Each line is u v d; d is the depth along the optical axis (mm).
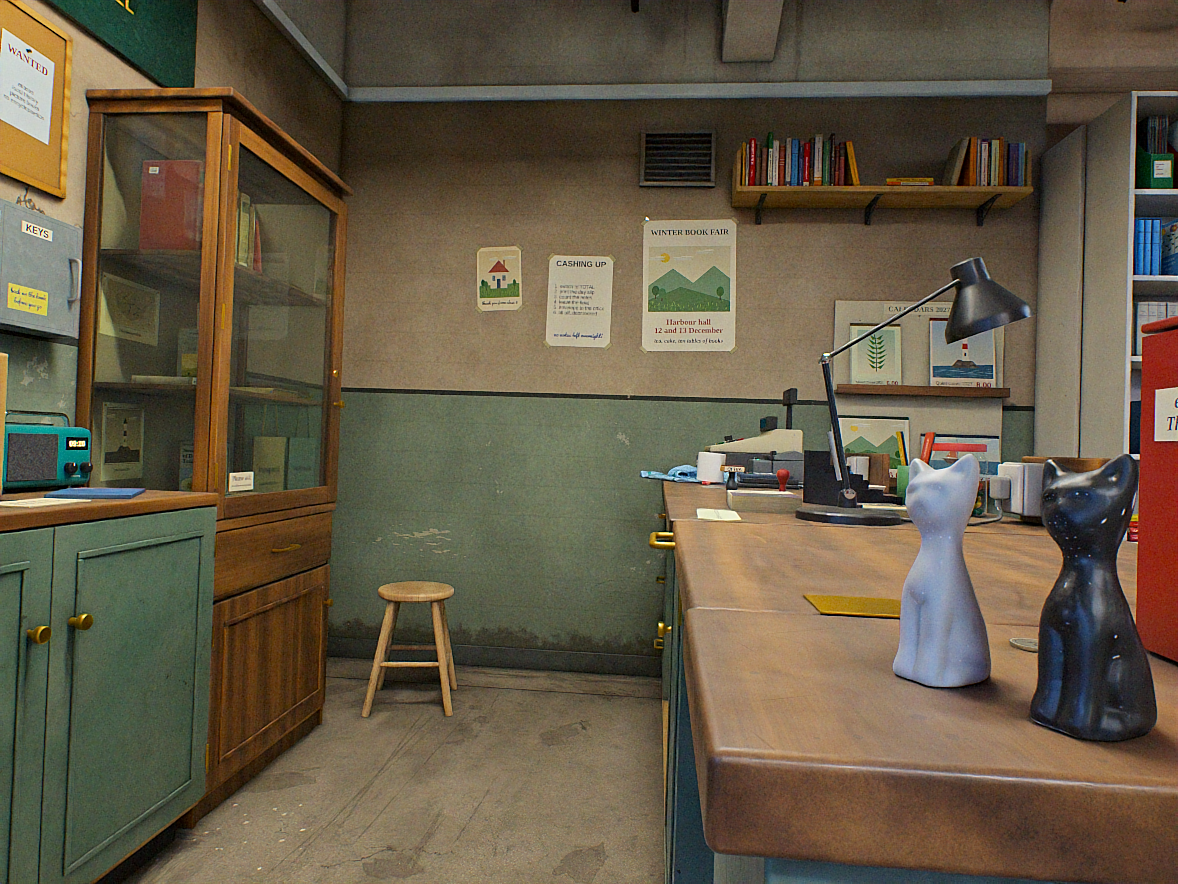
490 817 2066
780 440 2812
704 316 3407
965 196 3159
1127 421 2665
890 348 3293
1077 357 2953
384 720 2752
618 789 2261
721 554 810
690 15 3441
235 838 1914
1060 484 319
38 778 1379
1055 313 3118
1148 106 2759
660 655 3397
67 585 1432
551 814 2094
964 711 329
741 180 3241
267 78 2906
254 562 2177
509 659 3449
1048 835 265
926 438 1777
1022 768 271
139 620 1637
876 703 336
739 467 1974
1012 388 3277
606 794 2226
